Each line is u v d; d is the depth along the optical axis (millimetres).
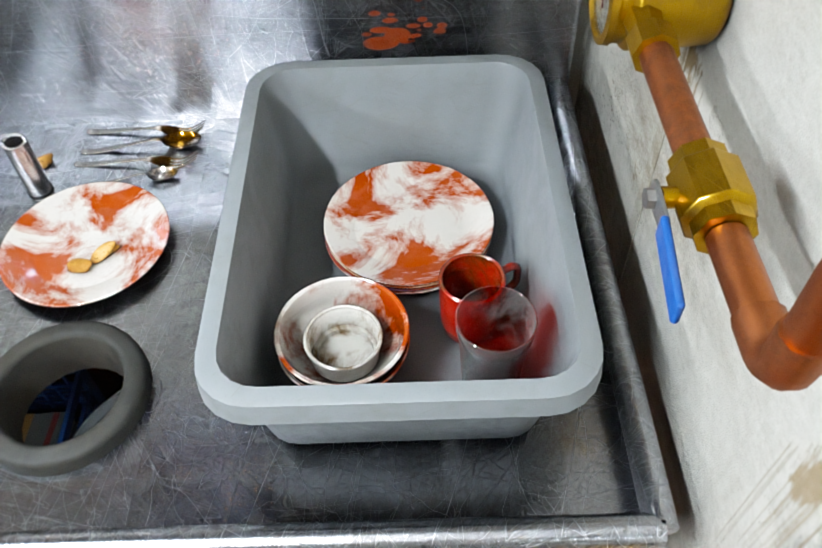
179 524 800
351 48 1131
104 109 1209
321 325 889
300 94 1046
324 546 731
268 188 975
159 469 841
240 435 864
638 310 952
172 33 1106
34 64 1142
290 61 1146
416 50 1135
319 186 1115
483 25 1105
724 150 520
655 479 760
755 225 486
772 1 579
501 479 822
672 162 532
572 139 1089
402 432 818
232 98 1197
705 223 484
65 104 1200
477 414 710
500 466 832
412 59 1029
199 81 1171
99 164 1158
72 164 1166
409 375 905
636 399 818
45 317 980
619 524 732
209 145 1186
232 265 808
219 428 871
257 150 947
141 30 1101
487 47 1134
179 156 1171
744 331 437
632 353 859
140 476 836
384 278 955
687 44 678
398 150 1110
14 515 811
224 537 735
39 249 1047
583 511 797
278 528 740
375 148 1108
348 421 714
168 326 965
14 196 1125
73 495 824
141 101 1198
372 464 837
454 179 1068
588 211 998
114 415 858
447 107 1064
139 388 882
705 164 502
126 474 838
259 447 854
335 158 1118
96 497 822
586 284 775
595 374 708
